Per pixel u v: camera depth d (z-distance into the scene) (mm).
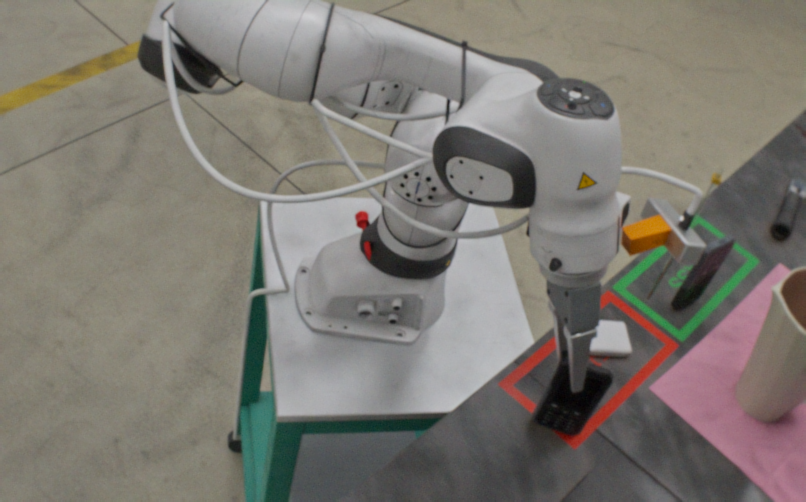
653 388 1189
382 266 1282
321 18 923
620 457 1108
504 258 1497
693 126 3205
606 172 840
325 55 922
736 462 1128
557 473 1078
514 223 959
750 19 3862
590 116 813
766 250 1424
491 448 1087
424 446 1073
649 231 941
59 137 2607
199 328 2240
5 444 1927
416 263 1265
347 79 964
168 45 954
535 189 865
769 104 3411
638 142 3076
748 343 1274
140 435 2010
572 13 3586
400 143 943
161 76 1045
